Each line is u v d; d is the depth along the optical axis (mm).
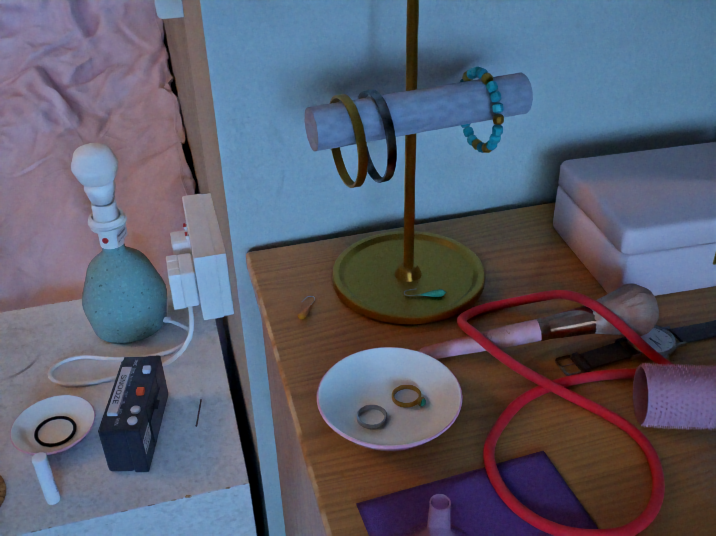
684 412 517
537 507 487
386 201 769
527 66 731
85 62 1860
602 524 478
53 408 994
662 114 802
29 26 1874
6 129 1702
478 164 775
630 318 586
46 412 990
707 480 504
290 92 683
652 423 527
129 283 1073
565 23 718
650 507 478
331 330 638
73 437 959
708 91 802
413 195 643
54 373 1068
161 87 1790
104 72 1850
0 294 1262
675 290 665
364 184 752
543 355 607
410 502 491
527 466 513
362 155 550
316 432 545
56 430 970
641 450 526
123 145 1646
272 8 641
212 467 925
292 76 676
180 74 1373
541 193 815
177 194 1397
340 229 772
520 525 476
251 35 648
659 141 819
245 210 733
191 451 946
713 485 500
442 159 761
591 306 590
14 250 1366
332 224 767
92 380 1045
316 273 705
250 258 728
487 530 474
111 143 1662
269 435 895
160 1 888
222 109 675
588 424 546
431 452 528
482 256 722
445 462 521
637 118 796
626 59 756
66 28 1886
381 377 577
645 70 768
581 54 740
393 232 739
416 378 573
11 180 1571
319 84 686
